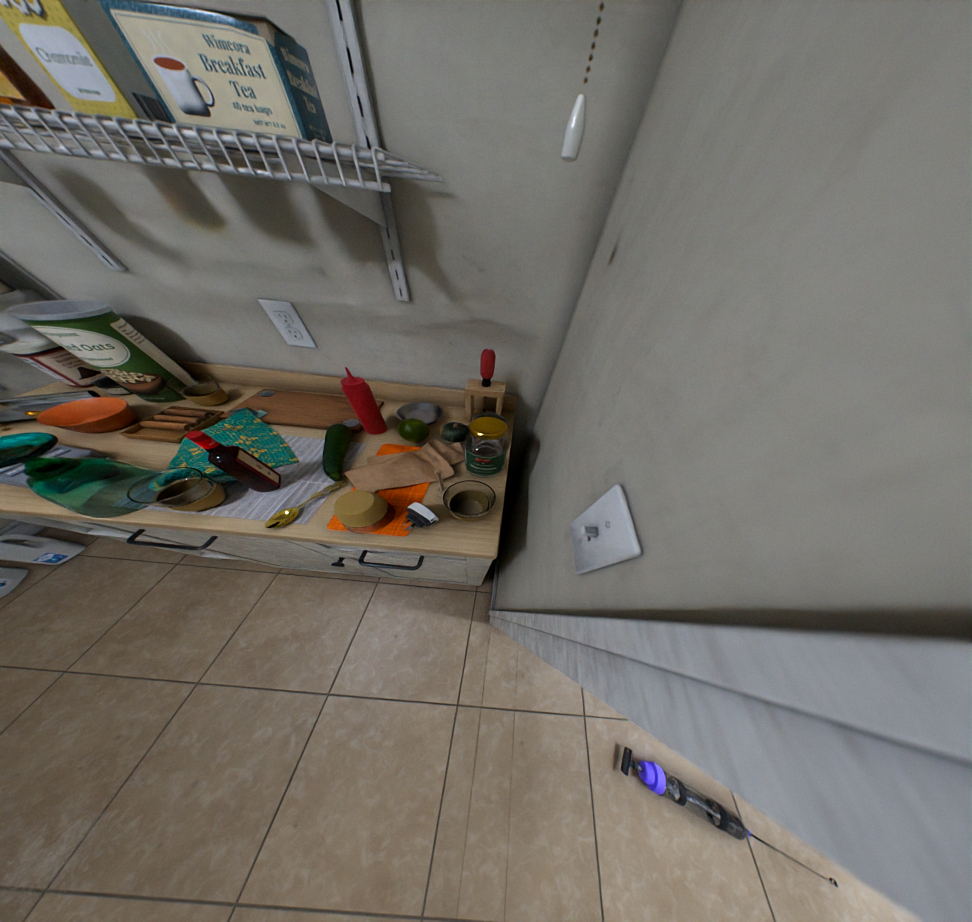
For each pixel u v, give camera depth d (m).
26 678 0.856
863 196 0.080
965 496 0.054
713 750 0.087
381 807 0.732
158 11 0.207
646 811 0.764
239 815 0.704
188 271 0.493
